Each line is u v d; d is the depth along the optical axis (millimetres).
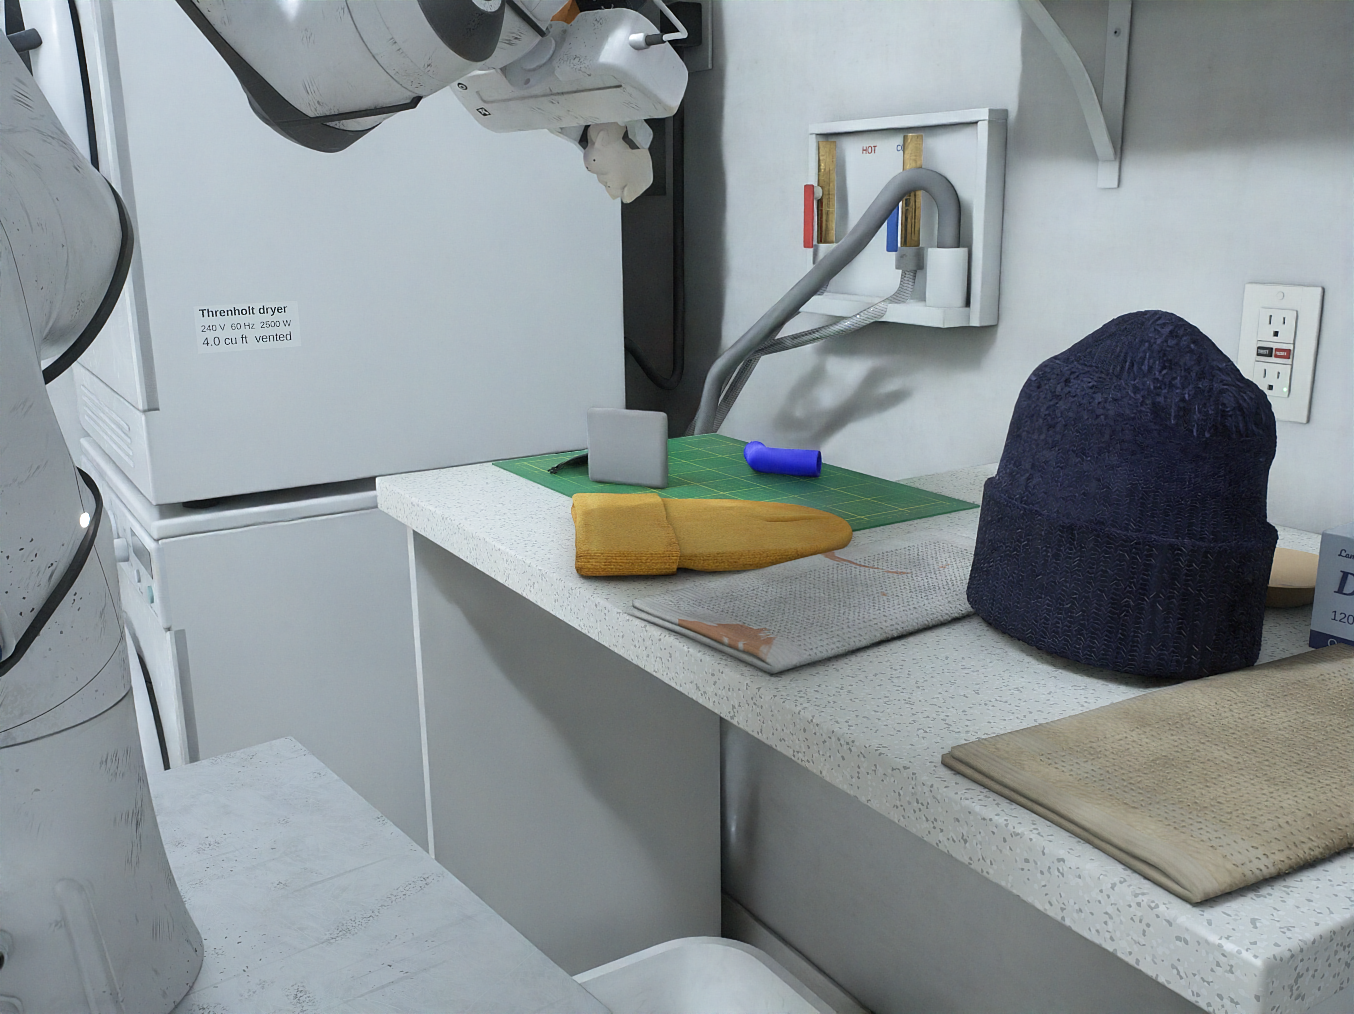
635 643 876
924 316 1343
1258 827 554
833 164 1479
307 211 1357
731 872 1991
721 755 1967
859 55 1470
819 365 1616
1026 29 1255
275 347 1368
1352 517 1037
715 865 1672
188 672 1389
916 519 1127
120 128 1245
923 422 1464
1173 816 566
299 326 1377
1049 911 567
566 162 1506
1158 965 518
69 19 1289
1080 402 747
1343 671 731
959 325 1333
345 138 831
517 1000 555
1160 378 728
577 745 1516
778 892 1880
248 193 1322
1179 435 712
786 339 1483
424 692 1393
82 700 512
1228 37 1071
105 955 515
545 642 1463
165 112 1264
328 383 1407
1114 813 568
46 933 502
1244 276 1089
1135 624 727
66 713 506
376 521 1470
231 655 1411
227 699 1418
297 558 1428
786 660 769
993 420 1368
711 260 1796
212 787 762
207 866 672
